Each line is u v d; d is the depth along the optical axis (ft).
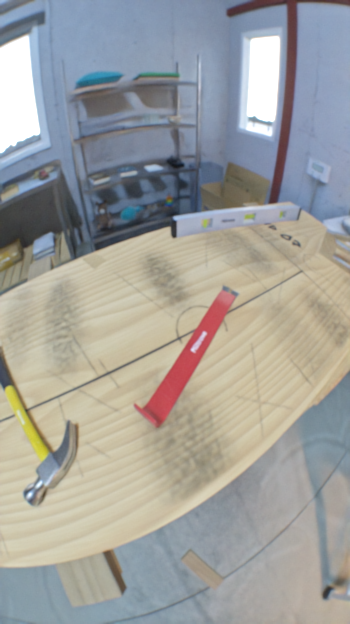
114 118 5.121
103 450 0.891
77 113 4.511
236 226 2.236
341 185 3.657
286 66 3.232
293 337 1.283
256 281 1.647
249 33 3.535
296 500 2.332
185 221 1.992
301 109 3.725
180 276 1.691
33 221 5.773
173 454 0.888
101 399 1.061
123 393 1.087
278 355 1.204
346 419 3.008
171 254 1.893
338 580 1.101
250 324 1.367
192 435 0.944
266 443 0.887
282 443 2.988
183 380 1.111
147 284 1.637
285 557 1.766
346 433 2.833
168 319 1.410
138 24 3.295
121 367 1.185
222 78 5.355
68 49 3.073
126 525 0.677
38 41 2.422
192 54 4.489
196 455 0.882
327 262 1.872
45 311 1.480
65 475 0.793
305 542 1.832
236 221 2.195
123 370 1.175
